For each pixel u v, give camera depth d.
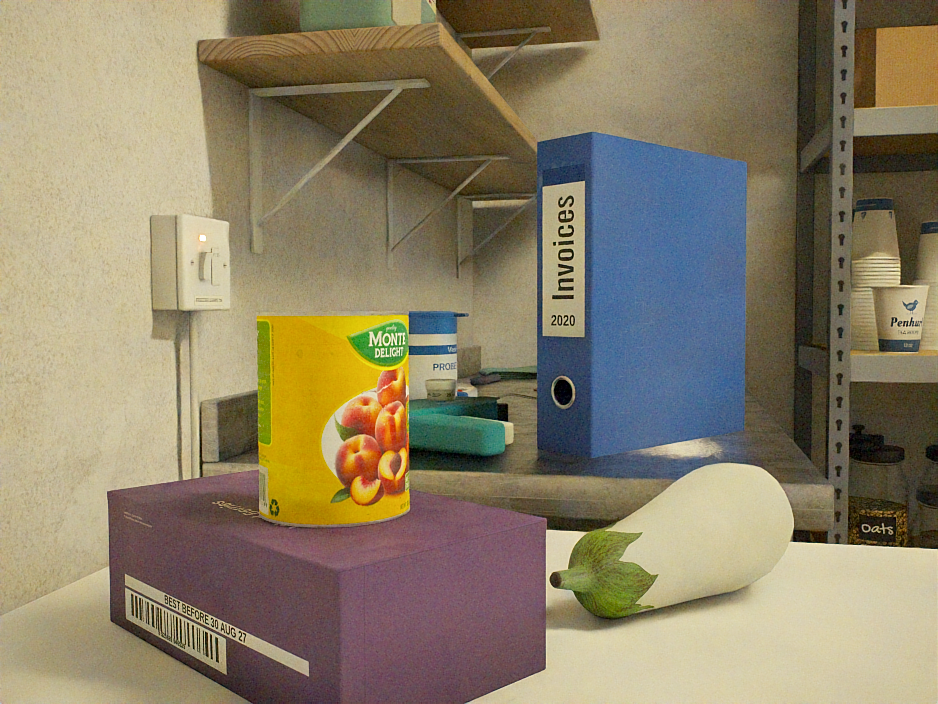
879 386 1.944
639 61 2.023
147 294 0.811
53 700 0.417
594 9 1.846
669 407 0.990
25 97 0.657
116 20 0.764
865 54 1.620
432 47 0.845
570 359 0.920
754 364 1.997
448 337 1.250
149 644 0.486
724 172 1.051
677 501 0.544
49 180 0.683
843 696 0.419
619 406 0.930
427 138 1.302
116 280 0.766
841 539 1.522
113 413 0.763
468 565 0.411
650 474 0.819
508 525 0.433
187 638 0.454
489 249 2.113
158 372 0.829
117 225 0.767
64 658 0.467
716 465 0.574
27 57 0.659
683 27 2.000
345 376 0.429
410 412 0.940
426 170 1.608
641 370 0.953
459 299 1.993
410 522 0.439
